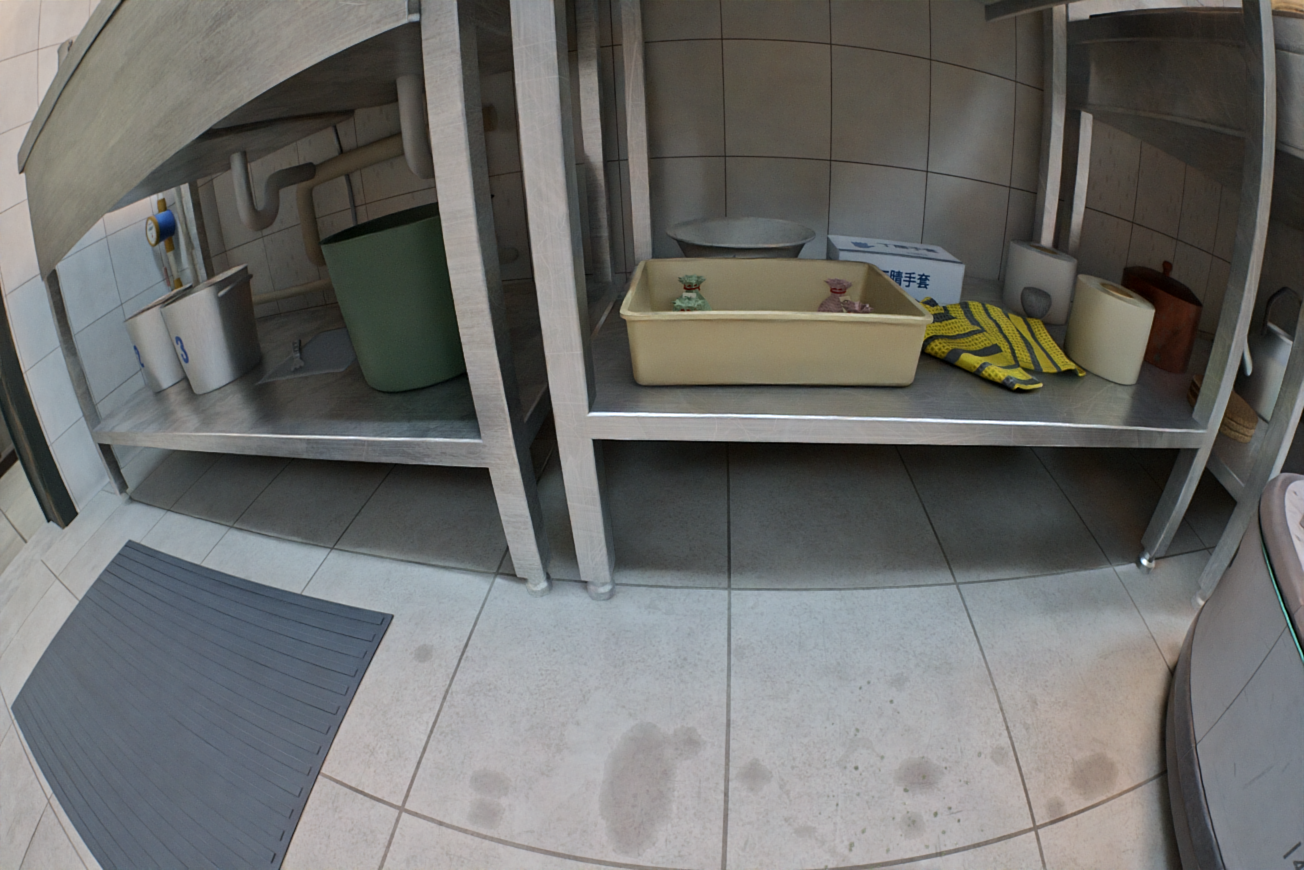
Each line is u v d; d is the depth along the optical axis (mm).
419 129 567
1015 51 621
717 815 358
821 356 450
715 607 550
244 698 412
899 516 647
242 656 459
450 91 318
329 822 325
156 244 888
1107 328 445
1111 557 513
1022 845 273
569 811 365
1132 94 436
